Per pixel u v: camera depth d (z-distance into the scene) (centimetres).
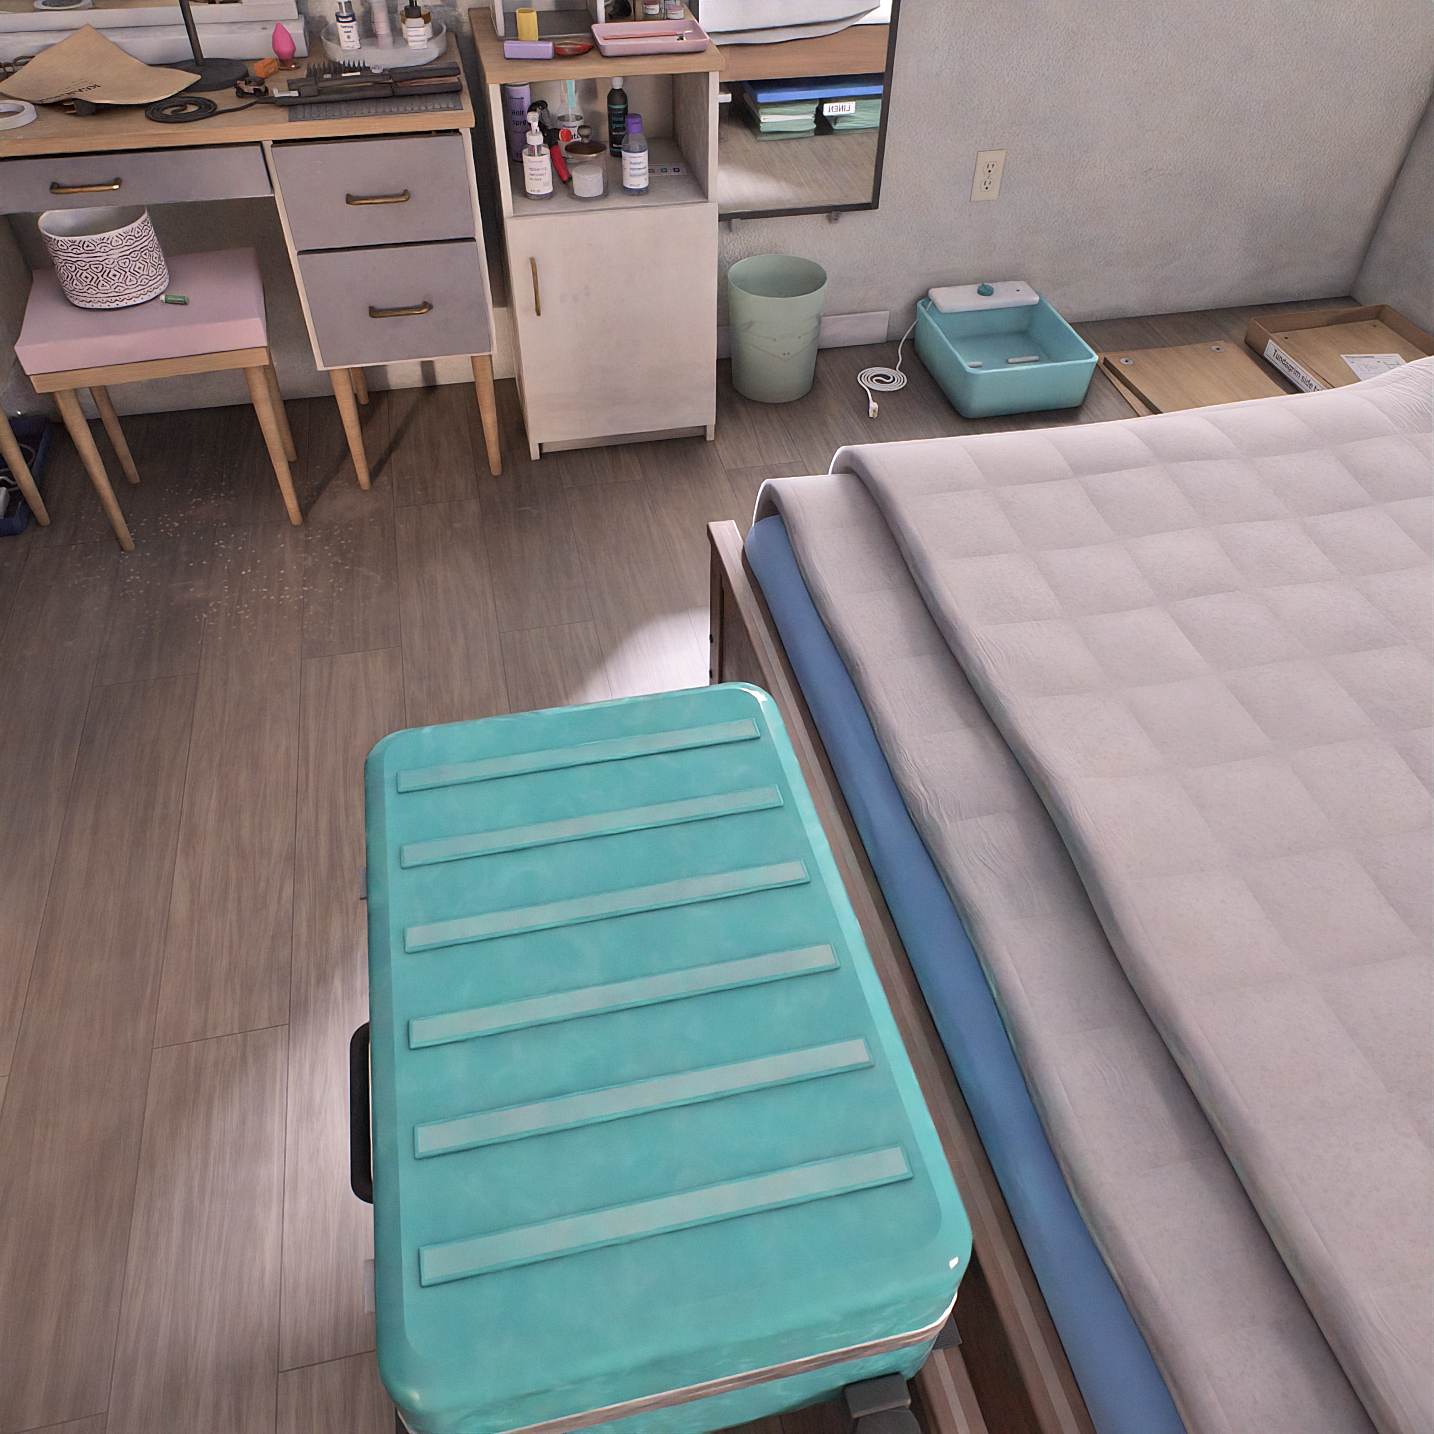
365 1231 143.8
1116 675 125.5
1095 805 110.6
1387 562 140.4
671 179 239.7
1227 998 97.5
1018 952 104.1
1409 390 164.9
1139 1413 81.2
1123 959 101.4
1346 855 108.9
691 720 104.2
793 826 95.8
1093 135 279.6
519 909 89.3
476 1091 79.1
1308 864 108.1
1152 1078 95.7
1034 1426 84.9
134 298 212.5
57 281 221.0
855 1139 77.1
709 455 266.3
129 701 207.8
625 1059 80.9
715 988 84.7
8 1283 138.9
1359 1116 90.4
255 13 221.4
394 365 280.6
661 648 219.9
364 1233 143.6
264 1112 154.3
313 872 182.0
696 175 239.4
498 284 272.6
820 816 123.2
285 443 258.7
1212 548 141.8
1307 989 98.5
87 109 197.8
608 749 101.1
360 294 220.6
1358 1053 94.4
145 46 214.9
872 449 154.3
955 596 133.7
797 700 135.4
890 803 119.6
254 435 269.3
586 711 104.8
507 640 220.8
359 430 245.0
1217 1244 86.4
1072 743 117.3
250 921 175.4
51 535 241.6
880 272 291.8
